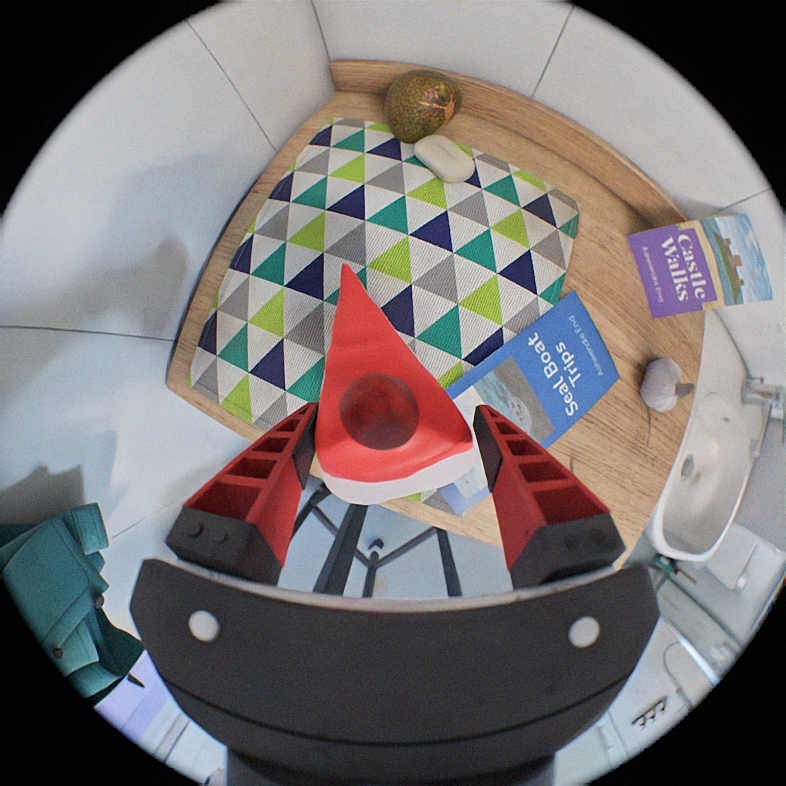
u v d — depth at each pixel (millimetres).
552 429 230
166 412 272
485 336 226
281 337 233
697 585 683
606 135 138
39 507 72
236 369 236
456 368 229
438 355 229
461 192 215
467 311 225
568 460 235
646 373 209
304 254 226
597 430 231
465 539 1125
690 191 110
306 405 111
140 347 198
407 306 227
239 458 78
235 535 52
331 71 164
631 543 239
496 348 226
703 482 360
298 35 81
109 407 174
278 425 96
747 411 229
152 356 220
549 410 228
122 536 208
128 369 190
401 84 139
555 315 220
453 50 112
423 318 227
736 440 275
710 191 79
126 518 218
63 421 113
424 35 95
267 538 61
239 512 75
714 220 97
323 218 223
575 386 226
